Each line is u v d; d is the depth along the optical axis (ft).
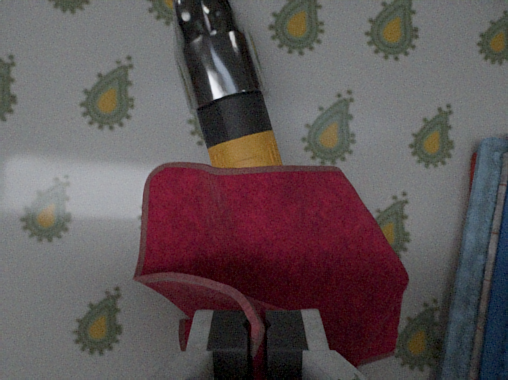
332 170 0.744
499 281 0.719
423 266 0.804
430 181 0.810
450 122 0.817
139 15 0.770
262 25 0.790
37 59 0.752
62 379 0.741
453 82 0.820
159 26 0.773
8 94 0.746
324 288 0.660
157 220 0.755
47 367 0.739
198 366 0.257
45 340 0.740
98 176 0.756
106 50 0.763
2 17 0.749
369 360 0.781
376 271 0.710
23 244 0.741
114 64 0.764
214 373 0.280
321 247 0.675
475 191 0.762
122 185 0.759
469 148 0.819
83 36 0.760
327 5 0.802
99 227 0.753
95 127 0.758
